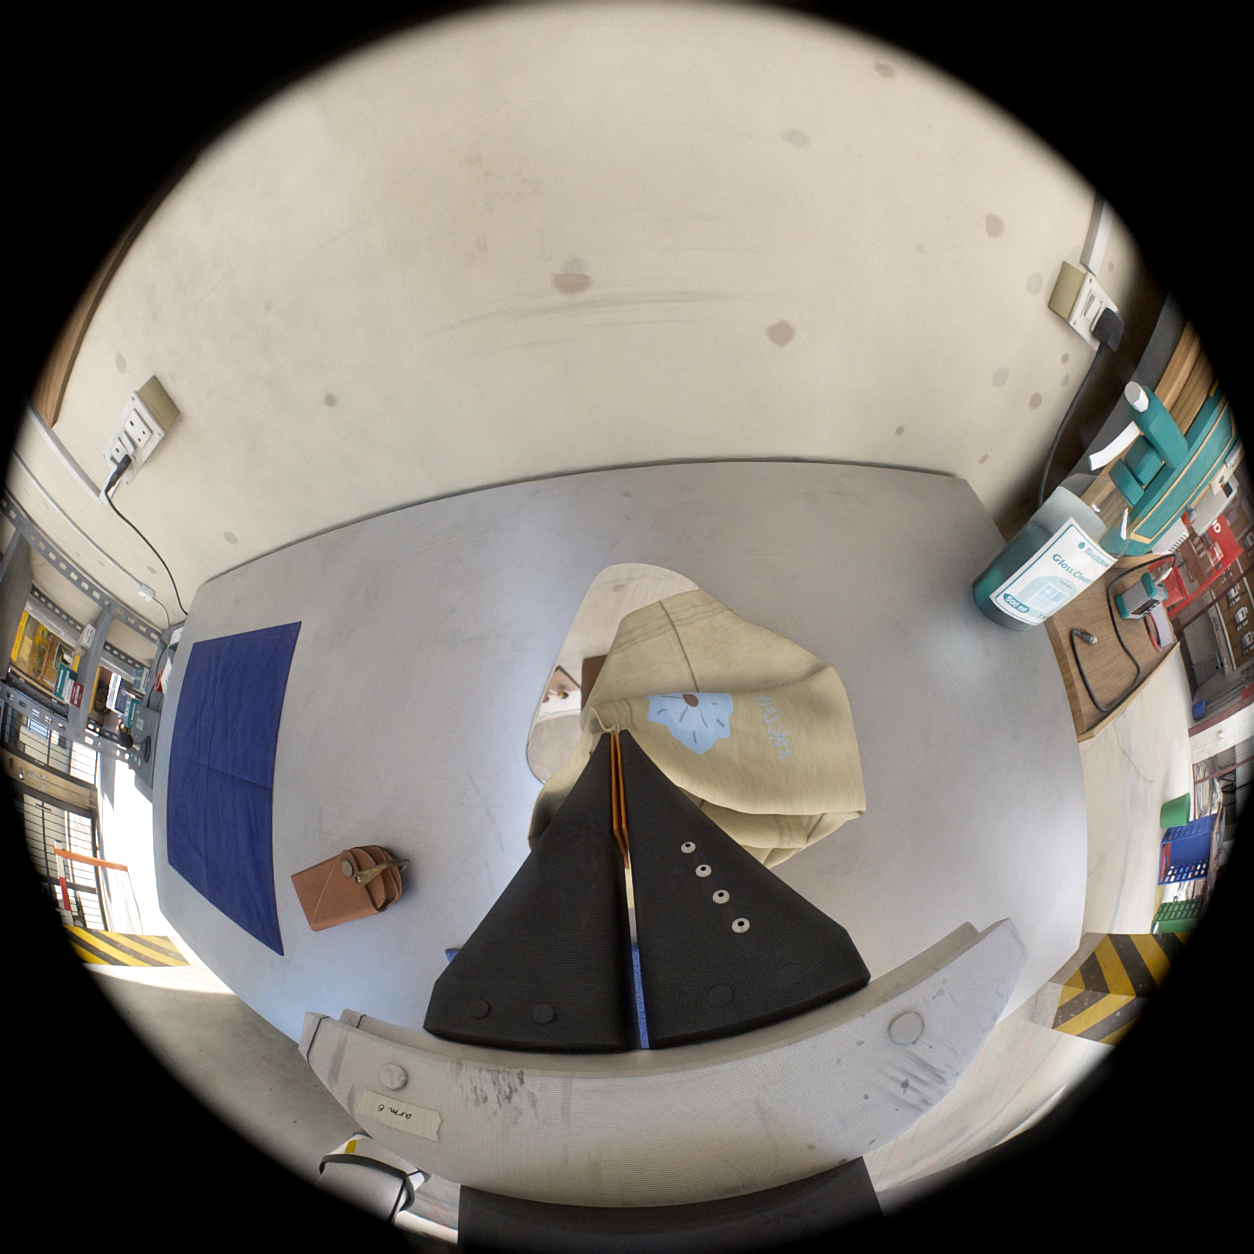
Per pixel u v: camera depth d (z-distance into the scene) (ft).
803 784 0.597
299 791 0.700
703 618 0.747
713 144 0.267
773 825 0.578
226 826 0.621
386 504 1.147
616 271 0.579
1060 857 0.411
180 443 0.528
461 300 0.586
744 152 0.276
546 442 1.034
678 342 0.763
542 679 0.812
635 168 0.337
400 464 1.004
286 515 1.050
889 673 0.751
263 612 0.996
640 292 0.633
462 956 0.167
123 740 0.622
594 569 0.931
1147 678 0.571
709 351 0.785
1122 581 0.890
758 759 0.626
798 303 0.628
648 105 0.181
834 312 0.631
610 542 0.966
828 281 0.553
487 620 0.889
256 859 0.587
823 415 0.952
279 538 1.147
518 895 0.226
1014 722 0.638
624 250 0.530
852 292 0.564
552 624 0.871
